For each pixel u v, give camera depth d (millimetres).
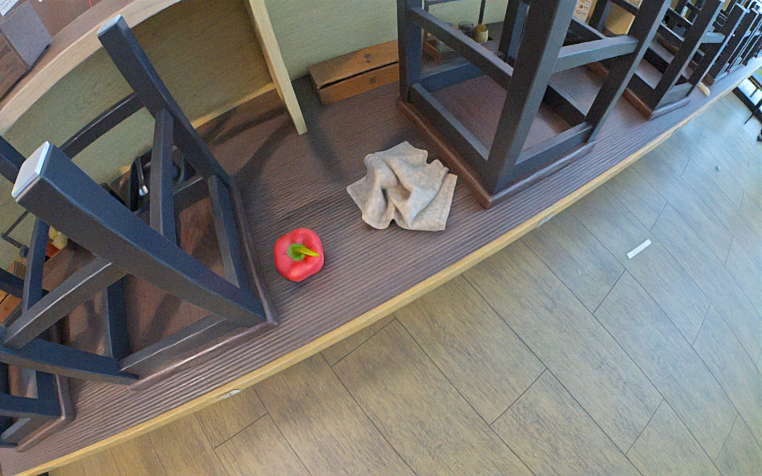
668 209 1377
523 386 1038
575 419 965
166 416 374
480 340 1123
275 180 577
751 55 948
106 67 402
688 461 804
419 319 1165
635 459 857
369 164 539
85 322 437
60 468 720
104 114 287
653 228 1324
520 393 1026
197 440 926
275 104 686
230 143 632
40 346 201
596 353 1074
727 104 1966
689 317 1105
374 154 579
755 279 1158
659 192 1428
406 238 516
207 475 862
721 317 1085
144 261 201
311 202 551
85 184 139
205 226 495
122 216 177
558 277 1226
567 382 1032
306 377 1066
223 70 596
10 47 162
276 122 654
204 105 637
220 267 459
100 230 153
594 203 1391
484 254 510
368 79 665
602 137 628
